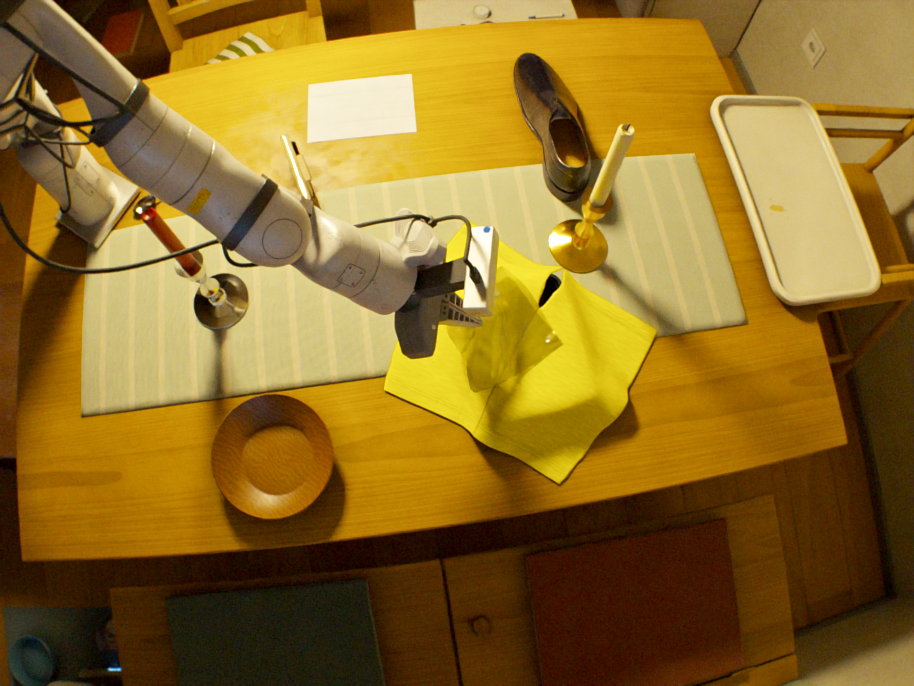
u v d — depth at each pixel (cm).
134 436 87.6
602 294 94.7
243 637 103.2
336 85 105.0
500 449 85.5
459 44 108.1
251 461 86.5
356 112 103.3
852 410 166.9
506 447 85.8
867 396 160.6
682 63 108.4
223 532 84.1
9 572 149.3
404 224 69.3
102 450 86.8
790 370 91.9
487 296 63.5
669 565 108.0
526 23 110.0
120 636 105.1
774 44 174.2
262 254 55.5
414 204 98.3
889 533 151.5
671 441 88.7
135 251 95.7
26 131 60.5
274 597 105.5
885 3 120.9
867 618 138.0
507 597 109.6
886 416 152.0
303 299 93.8
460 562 111.3
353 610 105.3
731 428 89.3
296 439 87.5
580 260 95.3
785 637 106.8
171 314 92.9
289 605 105.2
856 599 151.1
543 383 86.0
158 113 46.4
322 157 100.8
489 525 157.7
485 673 105.6
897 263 116.3
